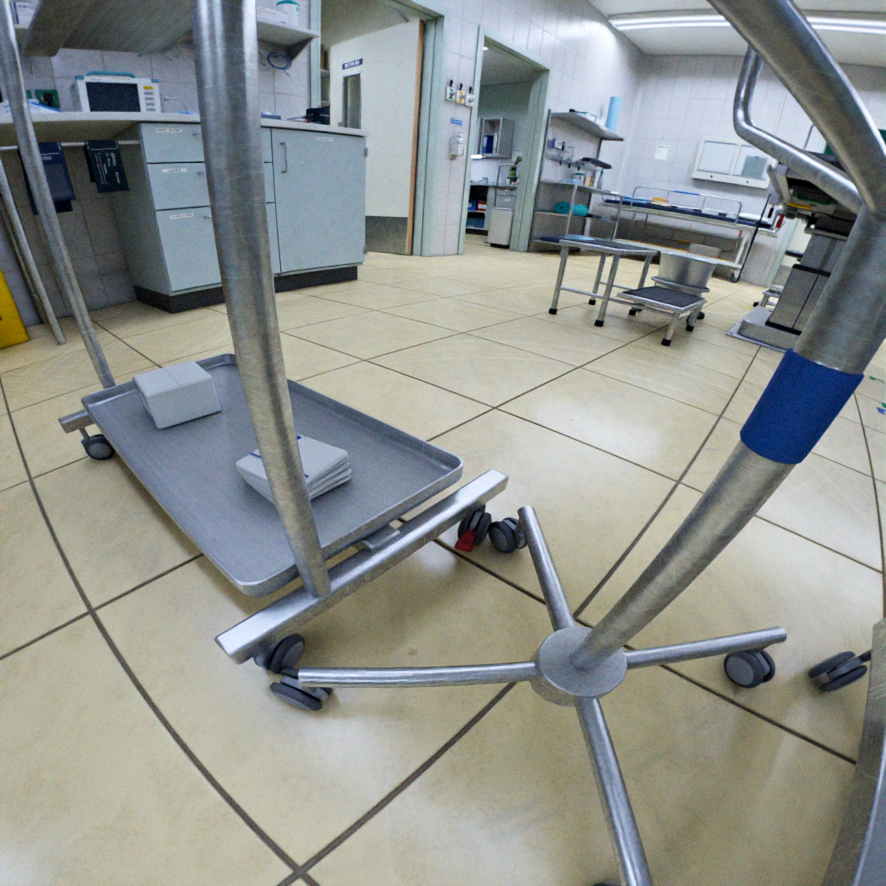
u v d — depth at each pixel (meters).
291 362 1.135
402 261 2.845
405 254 3.212
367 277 2.247
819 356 0.122
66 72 1.017
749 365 1.424
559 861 0.260
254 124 0.135
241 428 0.606
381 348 1.248
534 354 1.276
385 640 0.464
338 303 1.708
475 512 0.589
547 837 0.280
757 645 0.355
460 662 0.444
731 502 0.173
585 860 0.260
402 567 0.562
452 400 0.978
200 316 1.541
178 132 1.114
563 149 3.340
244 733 0.352
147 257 1.480
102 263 1.613
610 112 3.373
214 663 0.416
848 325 0.110
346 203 1.783
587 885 0.240
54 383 1.004
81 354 1.195
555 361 1.237
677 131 3.736
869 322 0.106
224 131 0.130
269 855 0.255
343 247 1.932
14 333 1.279
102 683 0.372
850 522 0.664
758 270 4.140
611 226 4.941
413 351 1.237
